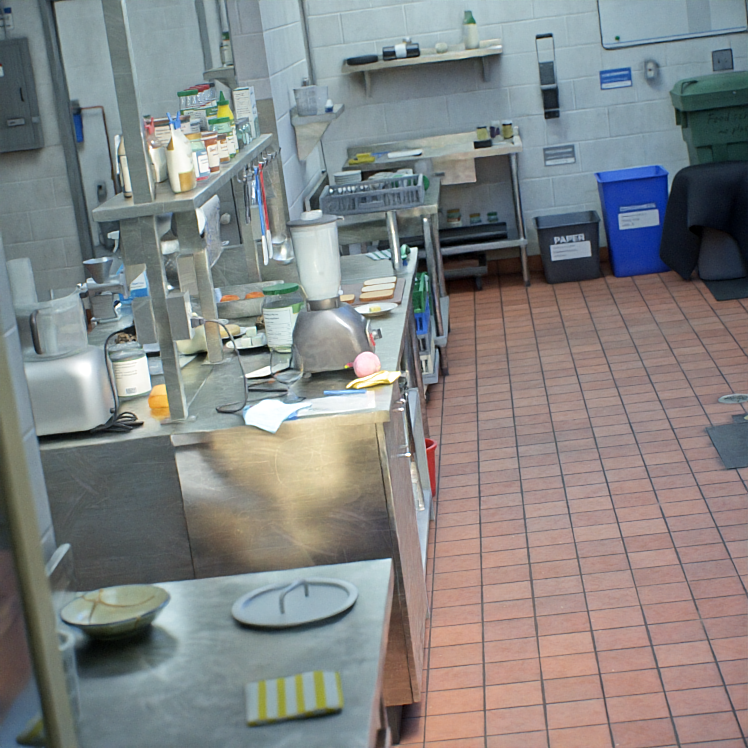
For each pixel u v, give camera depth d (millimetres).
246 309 5793
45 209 11298
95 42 15027
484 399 8007
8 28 11057
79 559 4433
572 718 4511
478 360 8827
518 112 11007
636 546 5753
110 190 15299
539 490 6510
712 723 4371
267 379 4779
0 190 11287
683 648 4864
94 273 6038
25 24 11048
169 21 14956
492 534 6075
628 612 5186
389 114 11051
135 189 4325
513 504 6383
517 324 9586
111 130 15185
